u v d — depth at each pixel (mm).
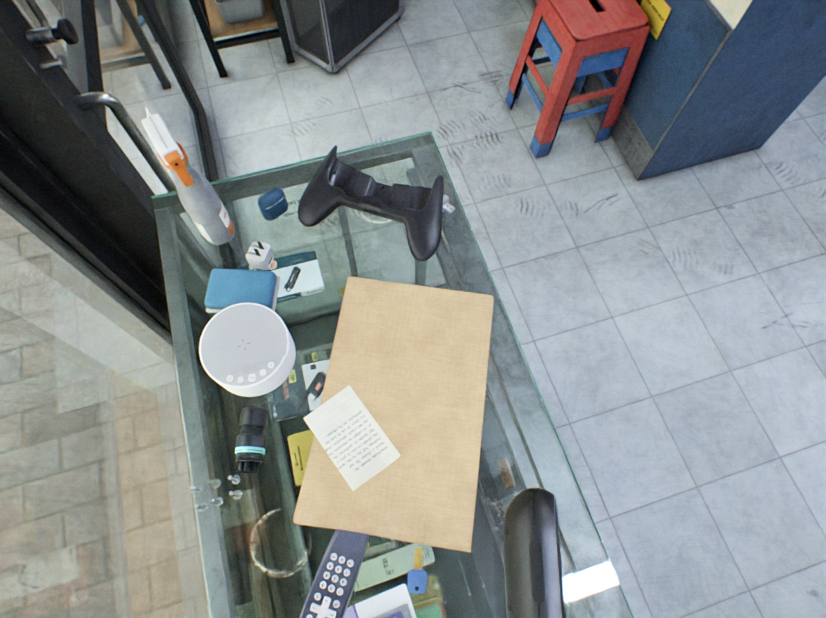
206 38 2085
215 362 699
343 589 628
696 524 1571
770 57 1619
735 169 2108
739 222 2006
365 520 657
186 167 710
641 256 1939
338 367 756
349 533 653
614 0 1728
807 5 1458
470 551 661
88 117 889
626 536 1554
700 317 1844
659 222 2000
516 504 630
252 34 2152
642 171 2029
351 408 732
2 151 780
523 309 1845
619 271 1912
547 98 1904
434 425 725
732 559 1534
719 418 1701
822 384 1753
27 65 702
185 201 751
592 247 1951
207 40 2094
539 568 583
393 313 792
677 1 1627
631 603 1484
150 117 658
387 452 708
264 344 710
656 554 1536
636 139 2011
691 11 1585
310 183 837
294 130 2152
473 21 2428
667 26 1695
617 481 1617
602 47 1713
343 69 2293
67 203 912
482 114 2203
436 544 660
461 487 693
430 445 714
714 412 1708
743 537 1558
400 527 662
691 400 1723
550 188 2056
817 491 1615
